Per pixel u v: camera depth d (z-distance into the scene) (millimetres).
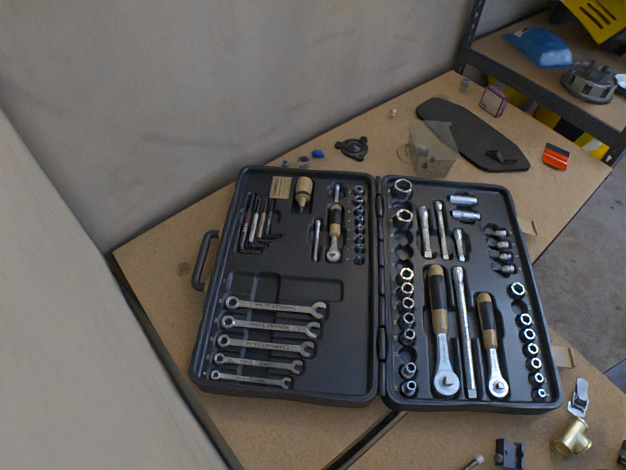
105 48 540
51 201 508
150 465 236
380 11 862
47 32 472
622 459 526
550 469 537
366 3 817
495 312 679
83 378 222
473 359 632
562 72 1083
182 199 867
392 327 659
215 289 699
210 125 780
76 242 531
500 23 1266
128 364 382
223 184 925
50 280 281
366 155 960
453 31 1112
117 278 827
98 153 650
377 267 713
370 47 928
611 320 1623
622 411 582
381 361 655
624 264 1806
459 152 958
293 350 643
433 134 1012
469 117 1041
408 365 601
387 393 578
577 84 982
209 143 811
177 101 690
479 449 562
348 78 957
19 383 142
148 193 789
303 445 575
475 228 784
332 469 1311
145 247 800
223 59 692
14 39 450
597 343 1560
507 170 922
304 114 944
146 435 275
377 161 947
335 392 598
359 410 606
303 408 610
